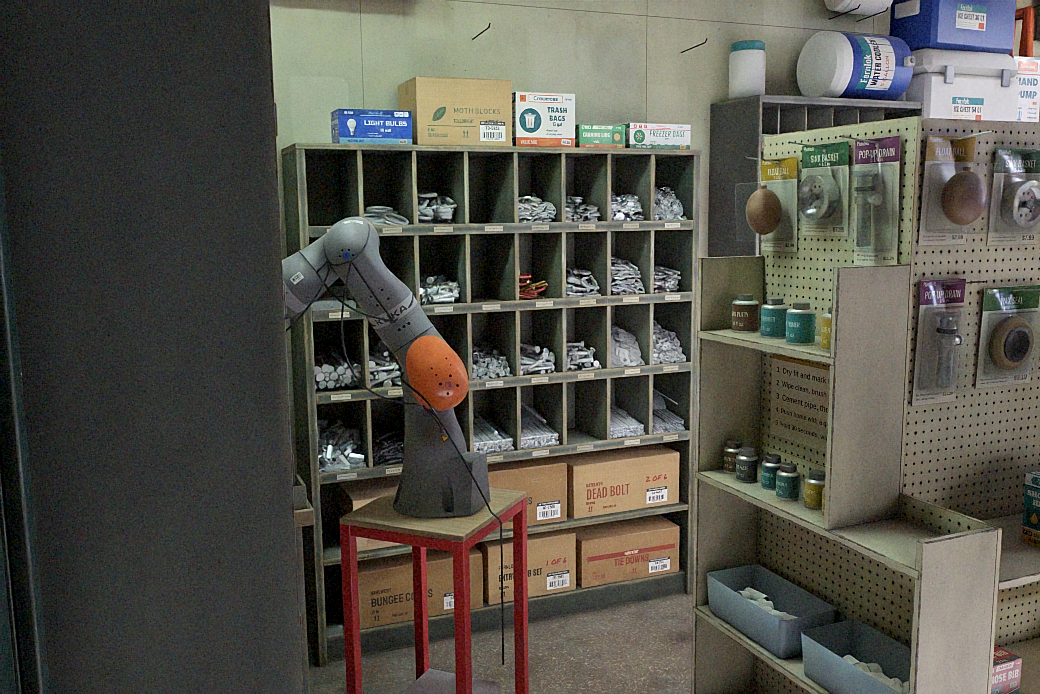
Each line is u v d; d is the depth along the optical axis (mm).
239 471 1078
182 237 1021
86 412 1007
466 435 3486
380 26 3433
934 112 4233
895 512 2171
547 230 3462
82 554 1024
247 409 1073
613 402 4009
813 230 2377
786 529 2564
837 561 2381
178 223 1018
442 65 3542
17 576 924
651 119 3919
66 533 1015
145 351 1022
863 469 2115
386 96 3475
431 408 2382
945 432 2241
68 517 1013
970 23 4289
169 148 1005
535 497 3631
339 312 3200
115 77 975
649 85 3894
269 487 1094
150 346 1023
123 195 993
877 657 2232
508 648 3467
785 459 2548
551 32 3695
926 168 2098
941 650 1903
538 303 3486
